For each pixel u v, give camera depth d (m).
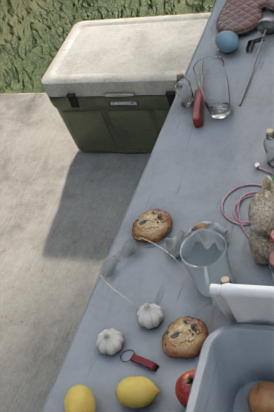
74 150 3.228
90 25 3.115
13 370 2.512
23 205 3.075
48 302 2.674
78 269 2.742
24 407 2.399
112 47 2.956
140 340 1.527
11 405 2.418
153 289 1.609
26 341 2.581
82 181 3.073
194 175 1.815
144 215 1.724
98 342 1.517
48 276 2.761
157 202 1.787
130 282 1.640
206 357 1.302
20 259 2.864
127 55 2.887
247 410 1.352
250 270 1.570
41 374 2.468
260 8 2.194
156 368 1.465
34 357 2.524
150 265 1.658
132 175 3.011
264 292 1.243
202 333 1.466
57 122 3.403
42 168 3.205
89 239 2.832
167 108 2.821
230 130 1.890
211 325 1.503
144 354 1.501
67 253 2.814
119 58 2.889
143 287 1.620
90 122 3.008
